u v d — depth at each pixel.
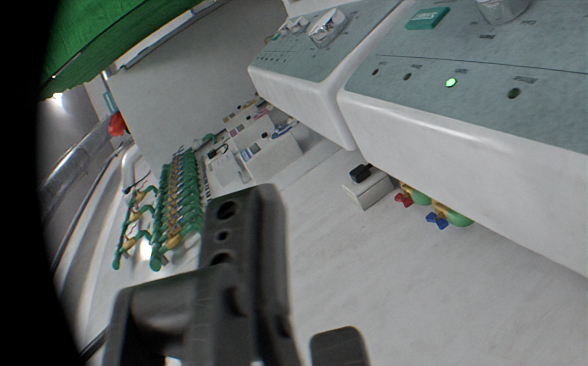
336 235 0.837
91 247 1.305
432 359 0.529
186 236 1.029
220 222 0.079
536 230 0.249
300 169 1.151
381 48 0.411
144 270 0.931
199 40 1.683
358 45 0.467
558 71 0.241
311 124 0.571
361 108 0.361
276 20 1.963
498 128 0.236
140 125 1.524
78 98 3.080
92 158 2.146
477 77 0.280
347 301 0.663
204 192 1.273
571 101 0.220
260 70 0.755
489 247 0.691
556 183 0.207
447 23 0.362
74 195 2.198
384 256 0.741
